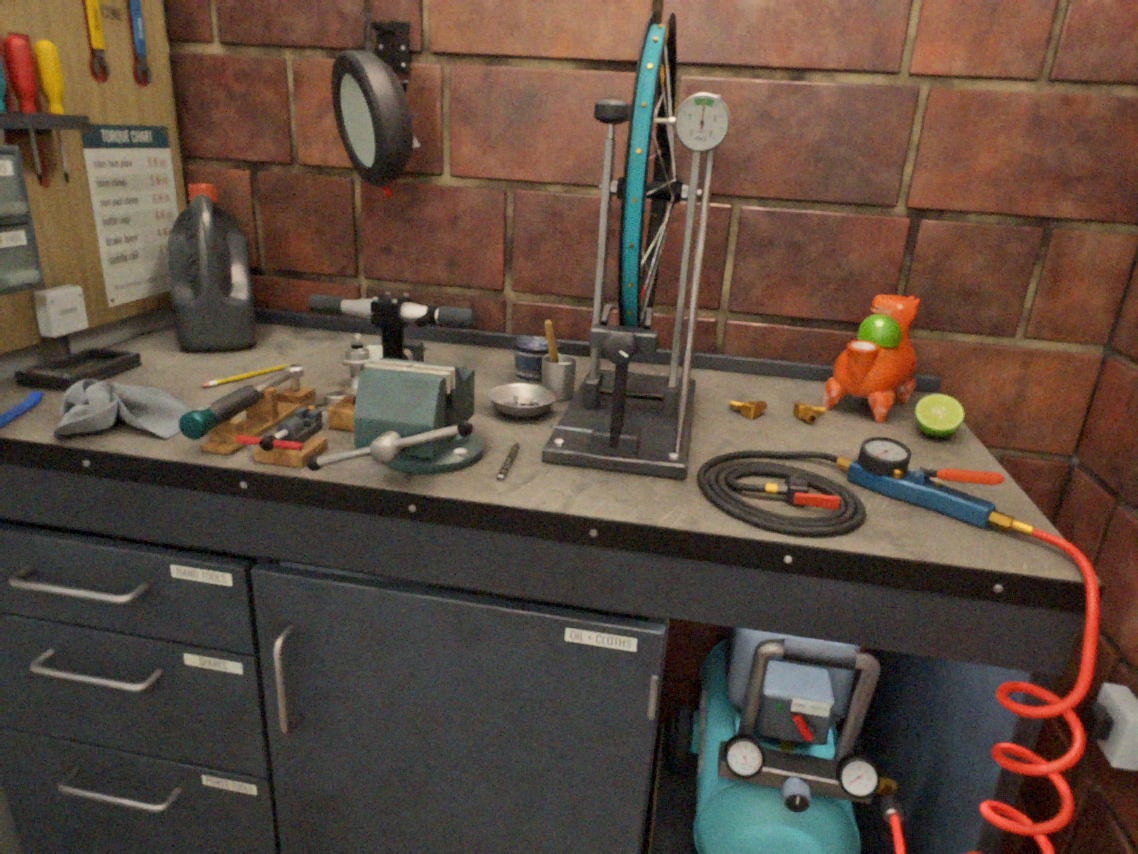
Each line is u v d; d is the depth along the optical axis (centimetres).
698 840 118.8
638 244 87.8
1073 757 74.6
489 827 105.2
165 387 117.3
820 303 137.5
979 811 92.7
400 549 92.1
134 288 139.1
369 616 96.5
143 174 138.0
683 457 97.5
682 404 96.1
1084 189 124.2
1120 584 120.2
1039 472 140.9
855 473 97.1
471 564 91.0
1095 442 132.1
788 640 101.1
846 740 107.3
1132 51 116.9
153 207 141.4
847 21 122.3
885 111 125.6
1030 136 123.0
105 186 129.8
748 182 133.0
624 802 99.4
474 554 90.5
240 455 95.4
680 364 143.9
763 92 127.8
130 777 114.8
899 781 123.4
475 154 139.6
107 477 95.3
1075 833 126.1
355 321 152.8
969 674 100.5
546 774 100.1
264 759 108.6
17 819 123.1
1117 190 123.4
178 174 147.1
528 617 92.2
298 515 93.1
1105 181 123.3
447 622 94.6
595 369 112.1
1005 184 125.9
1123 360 128.2
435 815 106.2
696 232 137.3
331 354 138.9
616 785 98.6
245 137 146.1
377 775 105.6
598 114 100.1
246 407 99.1
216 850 117.0
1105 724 111.2
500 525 87.6
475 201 142.5
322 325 154.4
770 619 86.4
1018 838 143.2
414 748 102.7
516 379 131.0
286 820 111.9
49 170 118.7
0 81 103.1
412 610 95.0
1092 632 73.6
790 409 124.2
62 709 112.4
